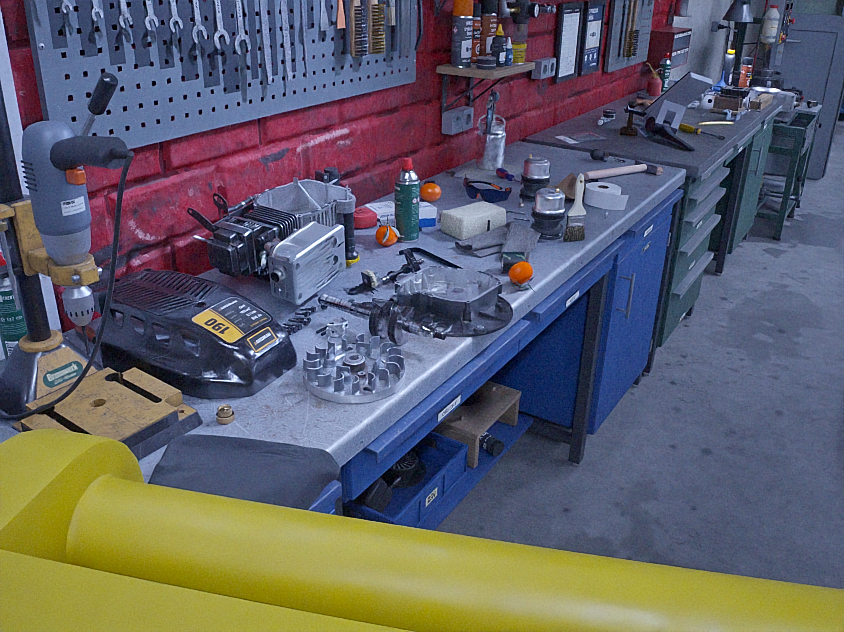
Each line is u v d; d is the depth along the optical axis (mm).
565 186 2369
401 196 1895
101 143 893
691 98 2993
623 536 2271
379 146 2256
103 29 1370
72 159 939
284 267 1506
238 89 1690
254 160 1828
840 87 5630
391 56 2144
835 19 5457
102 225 1508
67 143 938
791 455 2648
